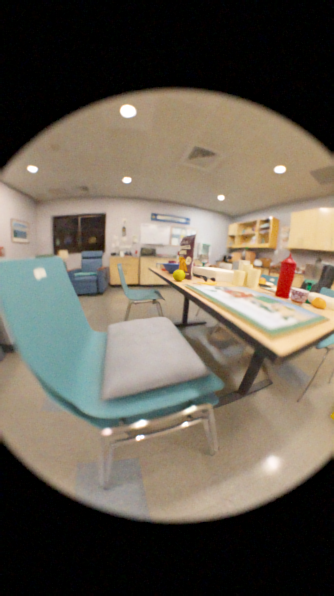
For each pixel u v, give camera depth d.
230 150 1.406
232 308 0.392
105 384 0.282
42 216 2.813
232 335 1.690
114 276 3.742
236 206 3.567
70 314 0.413
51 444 0.424
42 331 0.243
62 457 0.387
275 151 1.175
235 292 0.607
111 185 2.632
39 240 3.011
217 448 0.454
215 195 3.073
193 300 0.536
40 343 0.223
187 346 0.421
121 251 3.903
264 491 0.293
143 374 0.309
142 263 3.760
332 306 0.477
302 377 0.948
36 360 0.193
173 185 2.747
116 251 3.859
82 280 2.740
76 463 0.383
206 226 4.363
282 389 0.864
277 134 0.880
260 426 0.620
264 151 1.246
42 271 0.291
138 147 1.466
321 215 1.705
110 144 1.327
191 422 0.340
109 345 0.410
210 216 4.275
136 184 2.686
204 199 3.414
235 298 0.504
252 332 0.272
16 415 0.480
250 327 0.295
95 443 0.502
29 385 0.709
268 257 3.422
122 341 0.404
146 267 3.811
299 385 0.871
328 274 1.139
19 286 0.196
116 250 3.849
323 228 1.737
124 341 0.403
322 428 0.496
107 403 0.289
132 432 0.599
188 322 1.893
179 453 0.511
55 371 0.238
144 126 1.062
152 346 0.383
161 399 0.318
